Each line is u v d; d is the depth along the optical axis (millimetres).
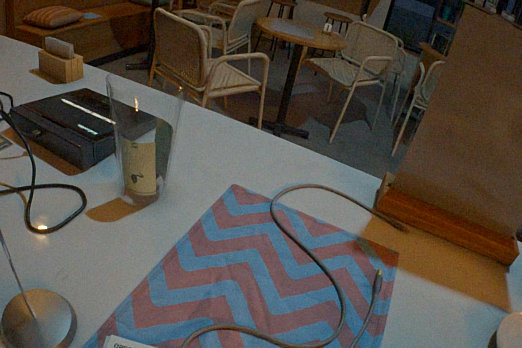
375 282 390
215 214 444
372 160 2573
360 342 330
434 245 472
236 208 461
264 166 552
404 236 477
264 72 1992
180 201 452
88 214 401
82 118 508
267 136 629
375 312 363
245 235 425
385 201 493
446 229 473
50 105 521
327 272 396
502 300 400
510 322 351
